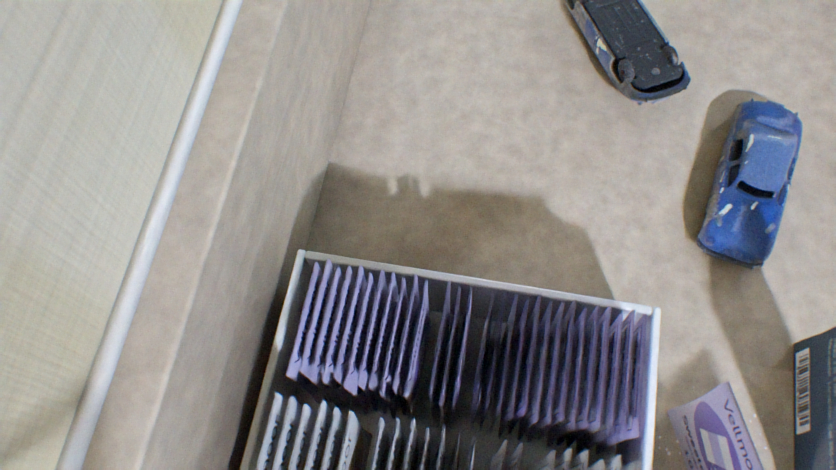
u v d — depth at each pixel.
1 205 0.139
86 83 0.161
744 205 0.283
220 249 0.204
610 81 0.328
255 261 0.237
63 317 0.166
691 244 0.296
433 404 0.243
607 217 0.302
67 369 0.171
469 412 0.270
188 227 0.198
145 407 0.179
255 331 0.249
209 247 0.196
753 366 0.276
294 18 0.238
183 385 0.193
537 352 0.231
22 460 0.159
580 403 0.221
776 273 0.290
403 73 0.334
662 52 0.306
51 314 0.161
